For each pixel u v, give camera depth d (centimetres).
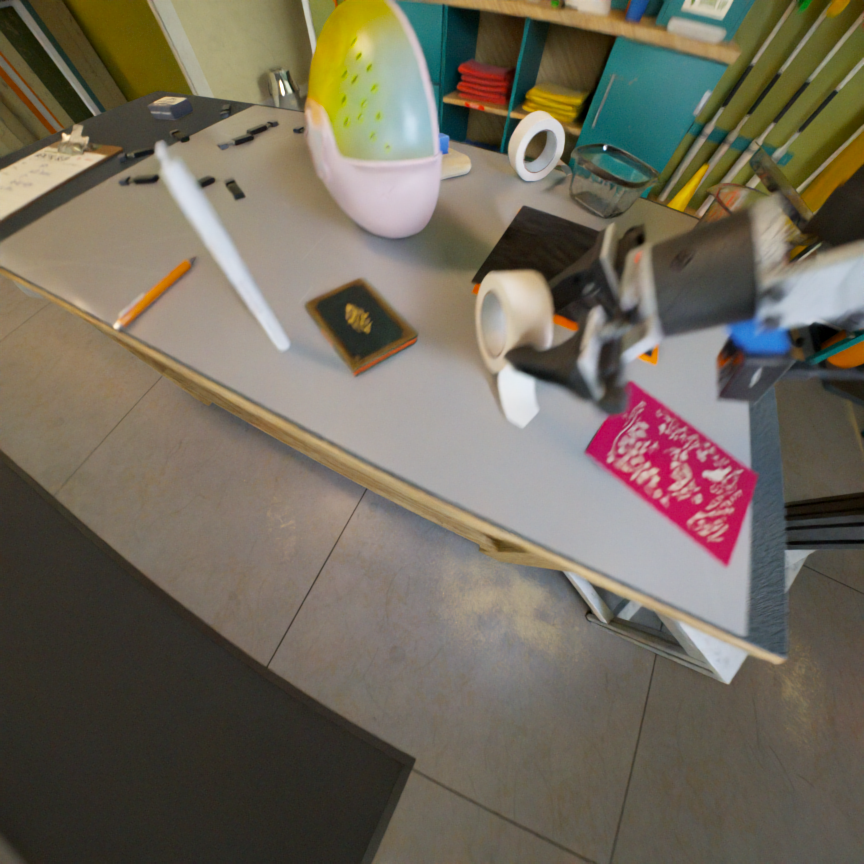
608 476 23.6
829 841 63.3
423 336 28.7
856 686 78.9
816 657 82.5
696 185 108.1
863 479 110.8
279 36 224.9
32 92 177.8
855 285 8.4
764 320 10.6
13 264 32.9
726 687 79.3
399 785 68.6
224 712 73.1
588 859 62.7
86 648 76.6
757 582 20.4
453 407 25.6
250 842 61.6
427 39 102.8
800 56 85.8
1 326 128.7
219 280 31.6
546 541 21.4
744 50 90.8
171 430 108.2
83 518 92.7
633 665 82.0
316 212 37.7
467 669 81.3
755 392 15.1
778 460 24.9
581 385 15.2
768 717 75.8
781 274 9.3
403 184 24.8
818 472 111.4
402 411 25.3
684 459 24.4
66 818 60.4
